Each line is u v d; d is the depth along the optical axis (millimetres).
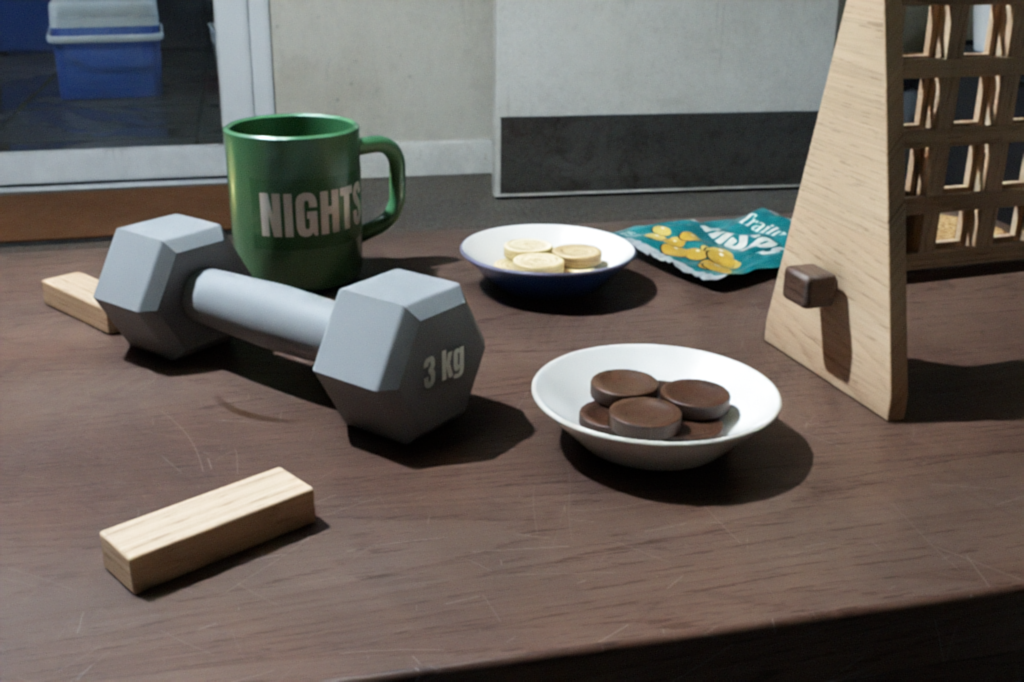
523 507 443
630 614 377
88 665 347
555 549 415
